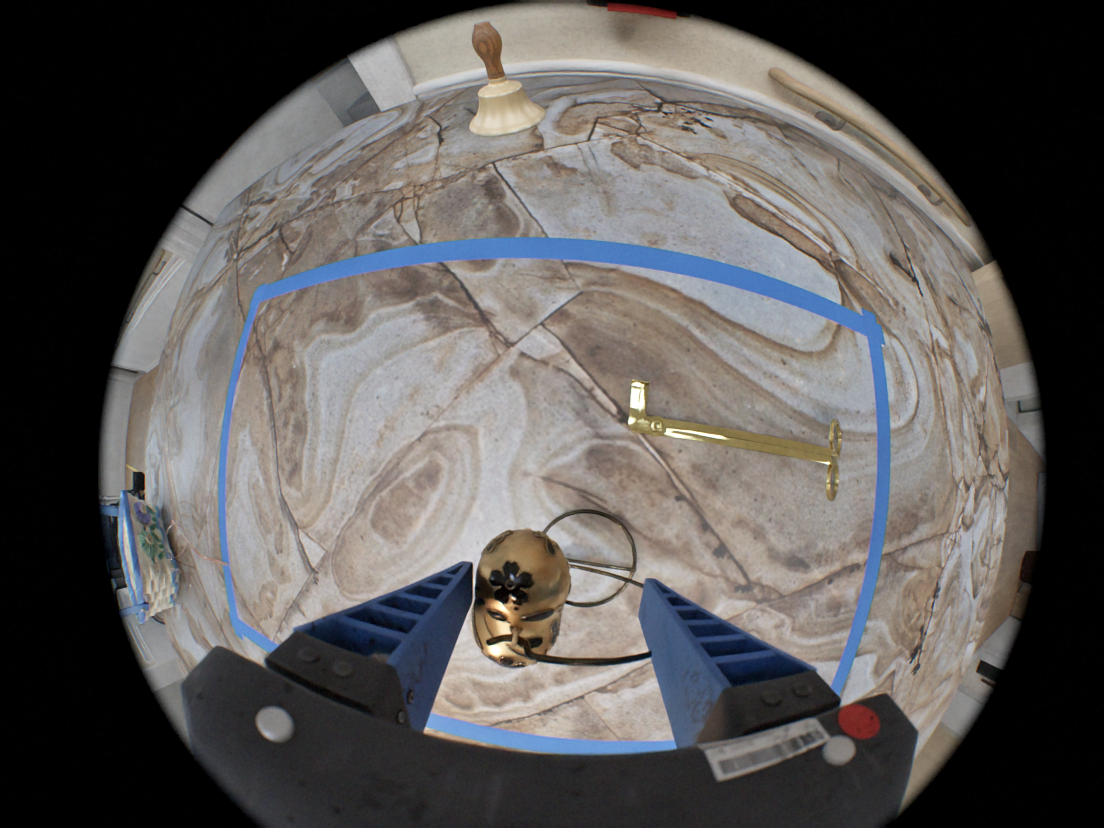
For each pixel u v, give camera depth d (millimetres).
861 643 206
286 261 230
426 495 220
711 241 214
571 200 218
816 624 209
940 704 191
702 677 63
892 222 202
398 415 222
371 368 223
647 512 215
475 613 113
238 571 230
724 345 213
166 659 584
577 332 217
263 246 233
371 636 61
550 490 217
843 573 208
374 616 71
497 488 219
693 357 214
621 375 216
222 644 234
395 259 223
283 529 226
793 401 211
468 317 220
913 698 198
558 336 218
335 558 223
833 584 209
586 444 217
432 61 225
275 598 227
